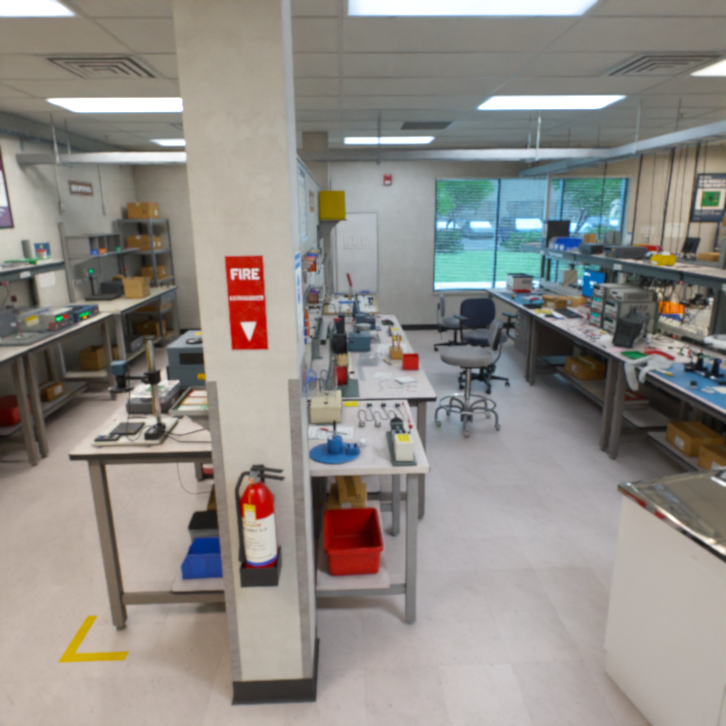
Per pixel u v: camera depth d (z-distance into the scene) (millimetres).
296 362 1759
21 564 2954
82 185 6411
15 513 3467
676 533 1781
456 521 3313
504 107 4991
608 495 3594
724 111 5356
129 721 2026
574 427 4735
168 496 3654
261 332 1727
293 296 1704
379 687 2158
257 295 1696
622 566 2044
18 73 3625
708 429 3783
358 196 8199
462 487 3723
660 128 6409
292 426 1813
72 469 4064
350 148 7956
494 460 4123
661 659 1890
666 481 2006
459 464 4065
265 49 1522
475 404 4829
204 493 3688
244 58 1526
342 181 8135
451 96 4509
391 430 2541
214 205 1625
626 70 3700
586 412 5085
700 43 3163
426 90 4278
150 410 2610
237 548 1926
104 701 2111
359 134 6581
